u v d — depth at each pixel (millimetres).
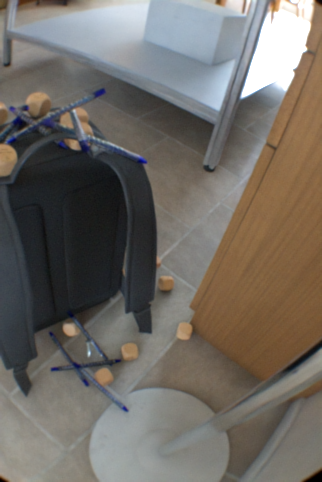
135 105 1422
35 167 419
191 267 913
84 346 728
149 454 565
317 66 322
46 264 566
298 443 503
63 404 636
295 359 197
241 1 4475
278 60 1553
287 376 199
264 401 228
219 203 1095
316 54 314
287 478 397
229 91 962
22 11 2514
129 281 598
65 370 685
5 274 362
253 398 241
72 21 1515
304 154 398
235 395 702
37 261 541
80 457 568
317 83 335
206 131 1369
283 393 207
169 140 1282
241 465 593
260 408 238
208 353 761
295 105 372
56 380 667
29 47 1782
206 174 1181
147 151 1214
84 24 1485
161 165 1173
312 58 321
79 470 548
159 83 1097
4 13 2529
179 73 1176
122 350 719
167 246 946
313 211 433
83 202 509
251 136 1408
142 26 1555
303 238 466
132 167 455
